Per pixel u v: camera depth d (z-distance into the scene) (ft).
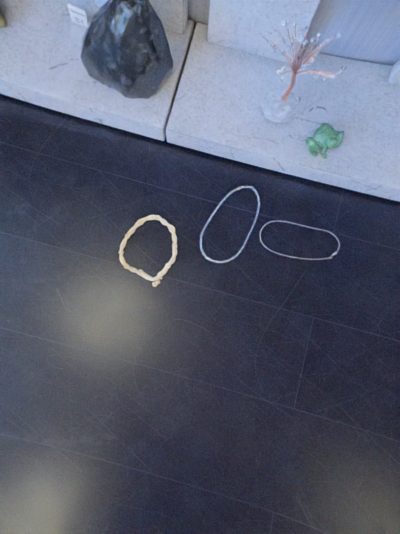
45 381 2.196
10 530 2.092
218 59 2.291
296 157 2.212
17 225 2.325
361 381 2.226
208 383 2.208
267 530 2.107
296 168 2.257
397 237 2.355
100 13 1.977
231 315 2.268
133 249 2.317
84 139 2.413
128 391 2.195
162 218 2.348
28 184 2.364
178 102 2.248
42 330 2.237
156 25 1.904
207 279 2.297
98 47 1.990
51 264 2.294
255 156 2.244
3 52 2.267
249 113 2.246
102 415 2.174
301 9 1.964
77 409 2.176
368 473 2.157
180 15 2.179
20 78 2.249
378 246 2.345
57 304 2.260
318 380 2.222
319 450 2.168
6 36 2.280
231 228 2.347
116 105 2.239
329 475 2.151
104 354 2.222
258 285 2.297
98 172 2.384
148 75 2.068
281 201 2.377
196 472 2.139
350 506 2.133
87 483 2.123
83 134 2.418
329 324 2.271
